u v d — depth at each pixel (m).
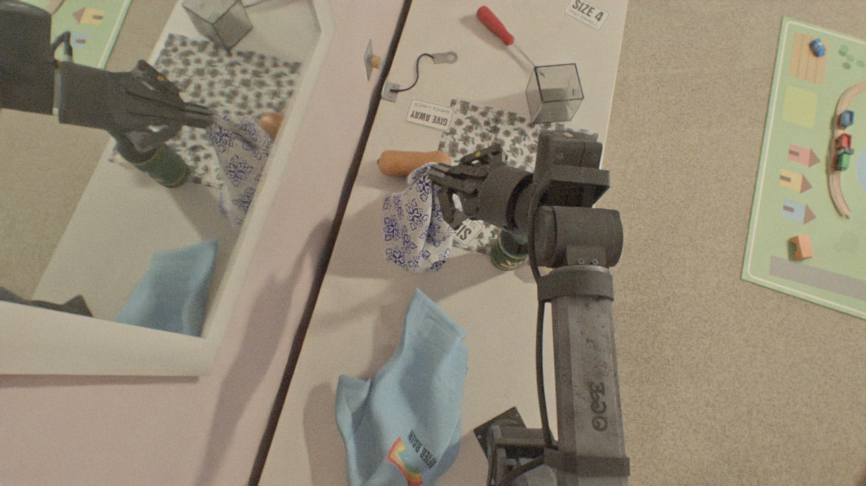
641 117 1.883
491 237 0.867
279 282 0.681
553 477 0.560
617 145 1.845
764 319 1.674
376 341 0.811
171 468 0.493
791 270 1.721
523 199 0.528
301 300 0.812
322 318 0.819
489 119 0.934
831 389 1.615
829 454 1.558
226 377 0.577
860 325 1.679
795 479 1.533
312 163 0.697
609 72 0.974
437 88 0.951
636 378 1.605
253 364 0.657
